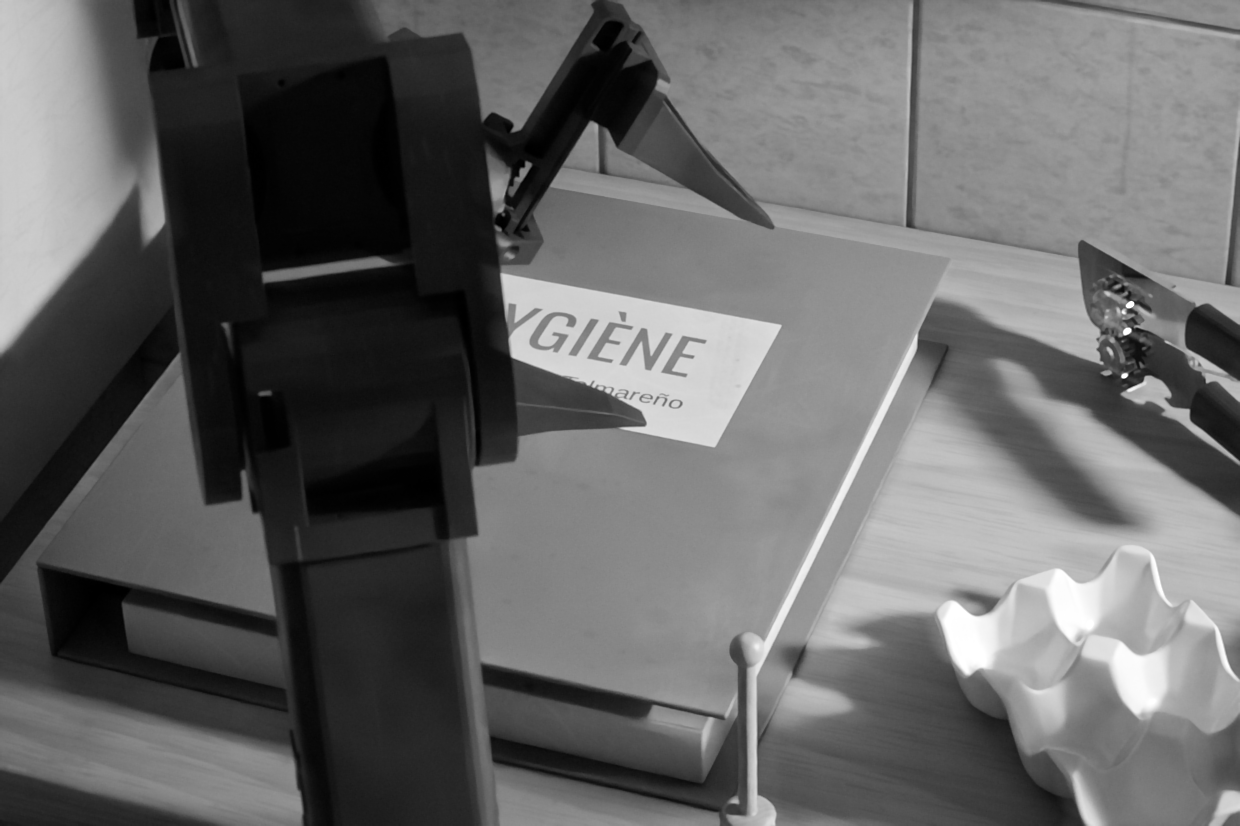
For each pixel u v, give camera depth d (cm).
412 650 90.7
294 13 92.7
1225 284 153.1
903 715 129.4
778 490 132.9
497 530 131.2
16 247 149.0
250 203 87.1
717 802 125.3
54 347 154.7
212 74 87.7
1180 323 141.6
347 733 90.9
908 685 130.8
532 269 145.8
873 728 128.9
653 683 123.8
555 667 124.6
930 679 131.1
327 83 88.2
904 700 130.1
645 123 112.6
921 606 134.7
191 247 87.0
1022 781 126.3
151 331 177.4
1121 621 132.3
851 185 156.9
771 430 136.1
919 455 142.7
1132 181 151.5
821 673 131.5
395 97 87.5
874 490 140.4
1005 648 130.9
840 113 154.8
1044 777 124.2
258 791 126.5
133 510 132.6
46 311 153.2
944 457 142.6
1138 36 147.0
